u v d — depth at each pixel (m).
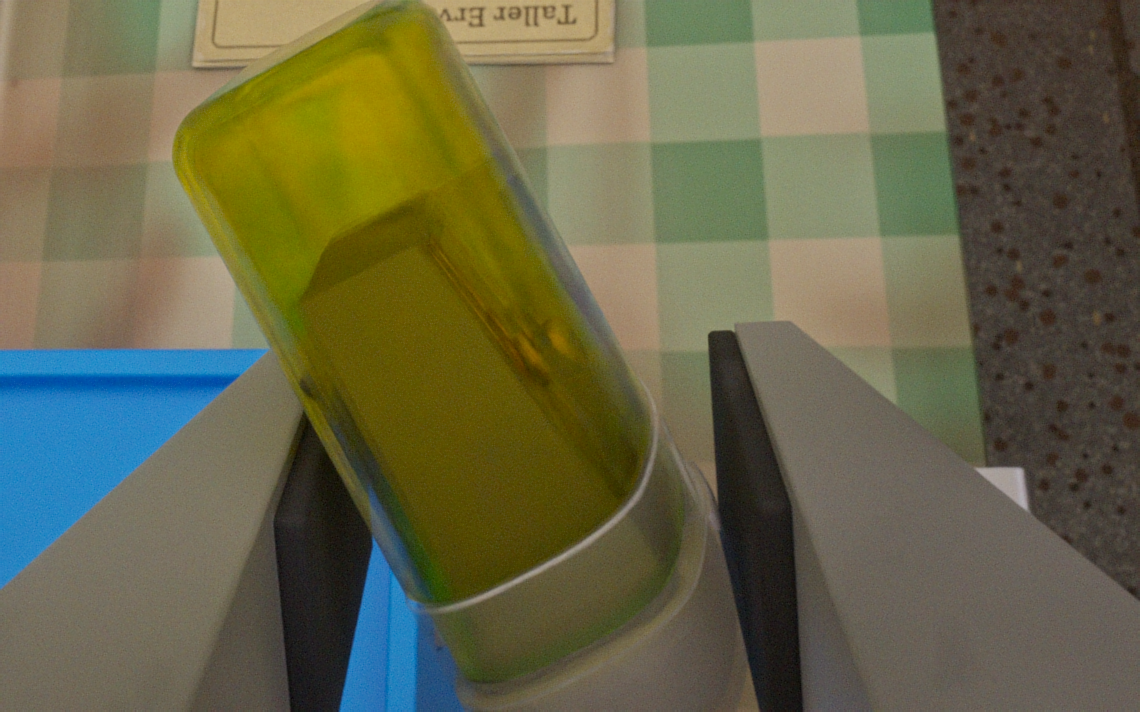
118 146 0.456
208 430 0.123
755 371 0.126
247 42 0.458
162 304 0.435
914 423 0.114
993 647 0.085
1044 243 1.105
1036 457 1.054
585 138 0.431
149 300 0.437
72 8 0.476
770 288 0.406
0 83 0.471
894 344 0.395
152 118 0.457
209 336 0.429
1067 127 1.132
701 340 0.404
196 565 0.102
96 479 0.325
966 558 0.094
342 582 0.124
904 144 0.414
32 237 0.450
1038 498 1.044
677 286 0.411
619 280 0.414
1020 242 1.108
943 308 0.396
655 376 0.403
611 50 0.437
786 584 0.107
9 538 0.323
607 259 0.417
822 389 0.121
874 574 0.093
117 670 0.090
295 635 0.111
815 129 0.420
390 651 0.295
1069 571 0.092
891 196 0.409
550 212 0.425
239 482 0.113
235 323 0.429
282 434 0.121
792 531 0.107
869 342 0.396
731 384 0.126
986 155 1.136
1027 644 0.085
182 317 0.433
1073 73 1.146
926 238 0.403
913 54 0.422
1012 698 0.080
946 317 0.395
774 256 0.409
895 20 0.427
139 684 0.088
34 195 0.455
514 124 0.436
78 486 0.325
